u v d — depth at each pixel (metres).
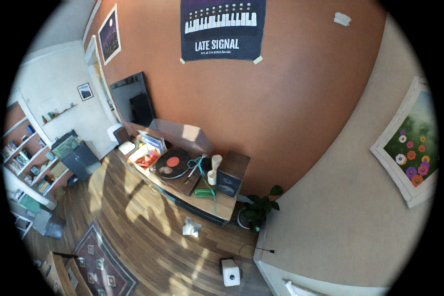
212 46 0.359
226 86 0.486
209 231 1.004
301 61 0.270
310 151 0.511
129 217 0.949
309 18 0.130
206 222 1.085
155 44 0.400
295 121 0.454
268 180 0.837
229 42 0.326
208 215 0.776
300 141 0.507
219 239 0.938
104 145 1.682
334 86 0.255
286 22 0.184
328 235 0.234
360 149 0.213
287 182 0.760
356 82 0.179
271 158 0.676
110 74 0.692
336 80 0.235
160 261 0.659
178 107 0.697
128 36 0.358
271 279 0.468
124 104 0.842
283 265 0.369
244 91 0.470
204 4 0.205
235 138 0.691
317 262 0.197
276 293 0.365
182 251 0.795
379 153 0.117
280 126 0.510
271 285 0.451
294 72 0.315
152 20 0.278
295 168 0.639
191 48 0.388
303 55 0.249
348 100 0.247
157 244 0.798
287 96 0.398
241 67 0.394
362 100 0.192
